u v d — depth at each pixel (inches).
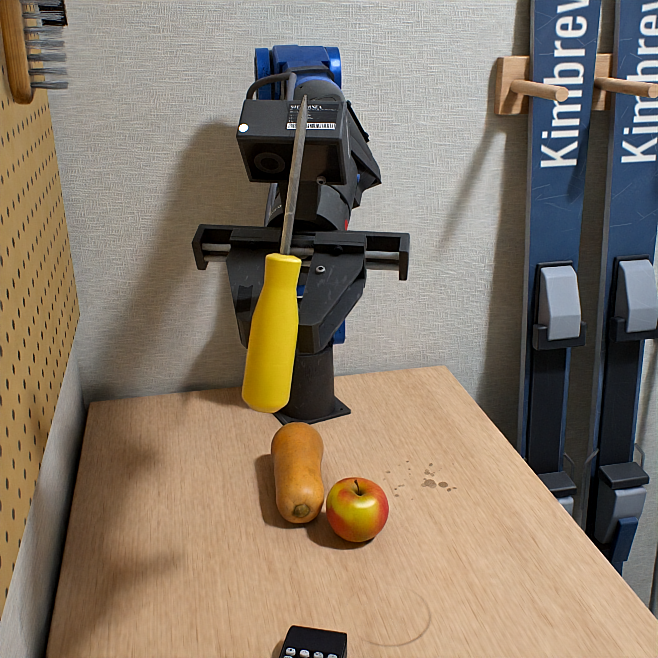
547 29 36.56
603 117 40.03
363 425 36.87
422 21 36.30
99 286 37.89
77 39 33.57
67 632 24.66
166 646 24.05
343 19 35.54
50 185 31.55
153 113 35.37
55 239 31.55
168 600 25.95
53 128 34.73
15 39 18.63
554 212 39.32
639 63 37.98
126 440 35.87
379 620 24.95
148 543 28.79
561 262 39.97
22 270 24.35
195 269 38.57
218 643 24.13
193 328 39.73
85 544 28.79
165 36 34.25
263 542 28.75
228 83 35.55
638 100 38.52
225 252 21.50
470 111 38.43
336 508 27.81
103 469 33.58
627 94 38.31
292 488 29.11
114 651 23.89
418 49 36.76
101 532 29.45
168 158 36.26
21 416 22.29
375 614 25.20
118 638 24.39
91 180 35.92
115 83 34.55
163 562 27.77
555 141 38.23
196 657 23.62
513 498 31.13
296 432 32.00
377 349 42.43
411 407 38.50
